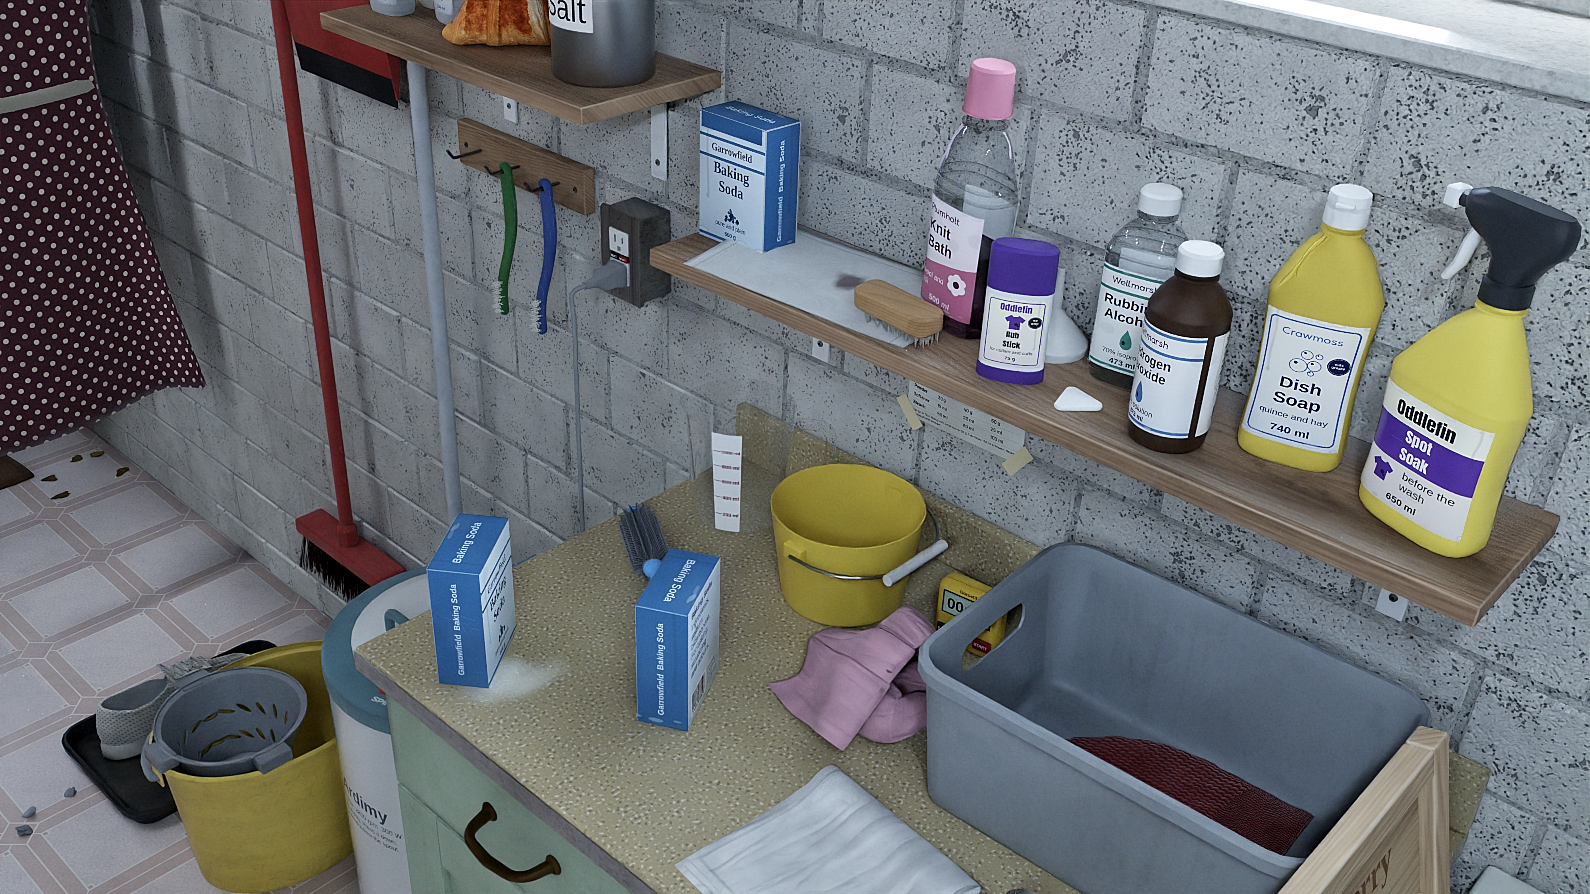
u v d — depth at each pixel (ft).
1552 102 3.394
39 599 9.536
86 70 7.868
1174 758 4.357
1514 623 3.909
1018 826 3.970
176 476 10.471
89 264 8.280
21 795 8.029
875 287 4.468
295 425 8.787
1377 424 3.974
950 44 4.516
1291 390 3.769
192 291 9.111
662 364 6.074
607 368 6.383
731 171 4.870
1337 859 3.035
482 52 5.307
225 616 9.454
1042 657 4.580
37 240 7.989
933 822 4.146
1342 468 3.872
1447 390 3.383
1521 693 3.962
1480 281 3.650
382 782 6.021
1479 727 4.084
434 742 4.725
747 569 5.175
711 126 4.858
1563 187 3.442
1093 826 3.759
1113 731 4.492
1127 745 4.389
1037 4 4.247
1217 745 4.343
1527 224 3.162
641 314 6.052
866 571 4.747
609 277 5.663
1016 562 4.998
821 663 4.551
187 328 9.376
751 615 4.946
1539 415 3.666
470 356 7.112
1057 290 4.323
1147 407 3.857
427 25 5.594
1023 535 5.018
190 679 7.489
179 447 10.229
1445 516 3.473
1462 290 3.705
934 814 4.174
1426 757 3.313
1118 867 3.766
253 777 7.024
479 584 4.362
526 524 7.306
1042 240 4.524
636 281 5.702
